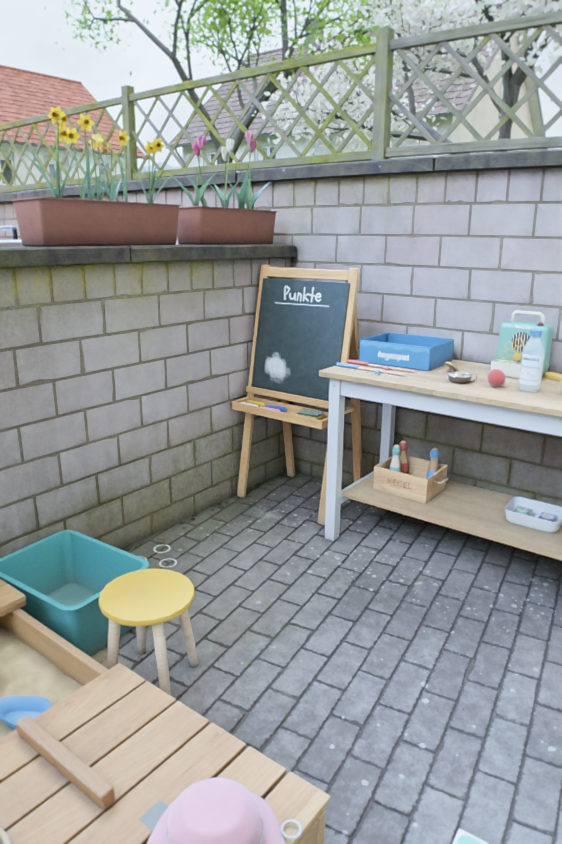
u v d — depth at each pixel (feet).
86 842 3.131
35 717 3.998
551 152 6.737
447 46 7.599
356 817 4.060
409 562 7.429
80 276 6.471
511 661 5.640
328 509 7.869
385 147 8.418
